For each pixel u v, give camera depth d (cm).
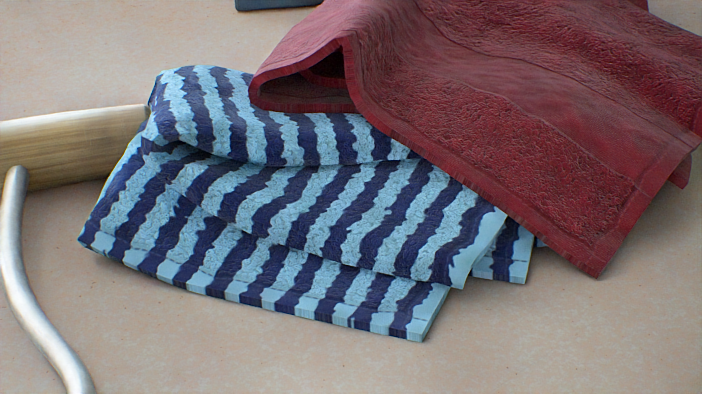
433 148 52.7
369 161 53.8
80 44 68.6
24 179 55.7
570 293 51.0
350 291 50.8
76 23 70.5
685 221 54.5
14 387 47.7
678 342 48.5
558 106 54.8
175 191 53.6
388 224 51.6
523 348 48.5
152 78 65.4
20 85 65.3
